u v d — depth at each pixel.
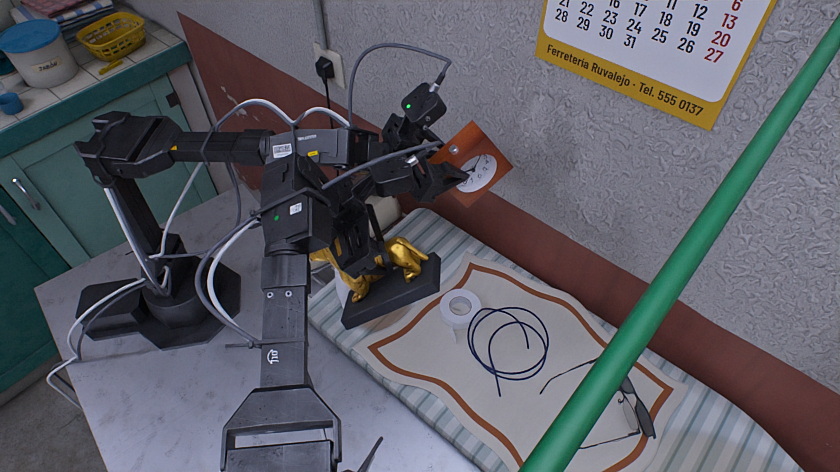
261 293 1.102
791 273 0.720
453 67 0.918
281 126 1.510
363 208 0.659
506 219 1.071
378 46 0.690
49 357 1.808
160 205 1.856
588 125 0.801
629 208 0.843
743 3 0.566
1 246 1.506
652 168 0.770
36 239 1.567
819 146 0.603
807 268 0.700
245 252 1.170
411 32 0.936
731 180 0.087
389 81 1.060
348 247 0.673
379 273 0.726
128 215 0.854
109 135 0.747
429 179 0.728
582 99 0.781
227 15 1.340
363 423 0.929
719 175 0.706
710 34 0.606
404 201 1.298
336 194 0.636
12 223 1.450
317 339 1.033
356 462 0.887
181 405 0.952
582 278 1.021
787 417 0.879
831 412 0.812
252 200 1.269
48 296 1.102
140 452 0.900
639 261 0.896
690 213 0.772
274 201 0.575
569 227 0.962
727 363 0.898
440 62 0.932
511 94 0.867
